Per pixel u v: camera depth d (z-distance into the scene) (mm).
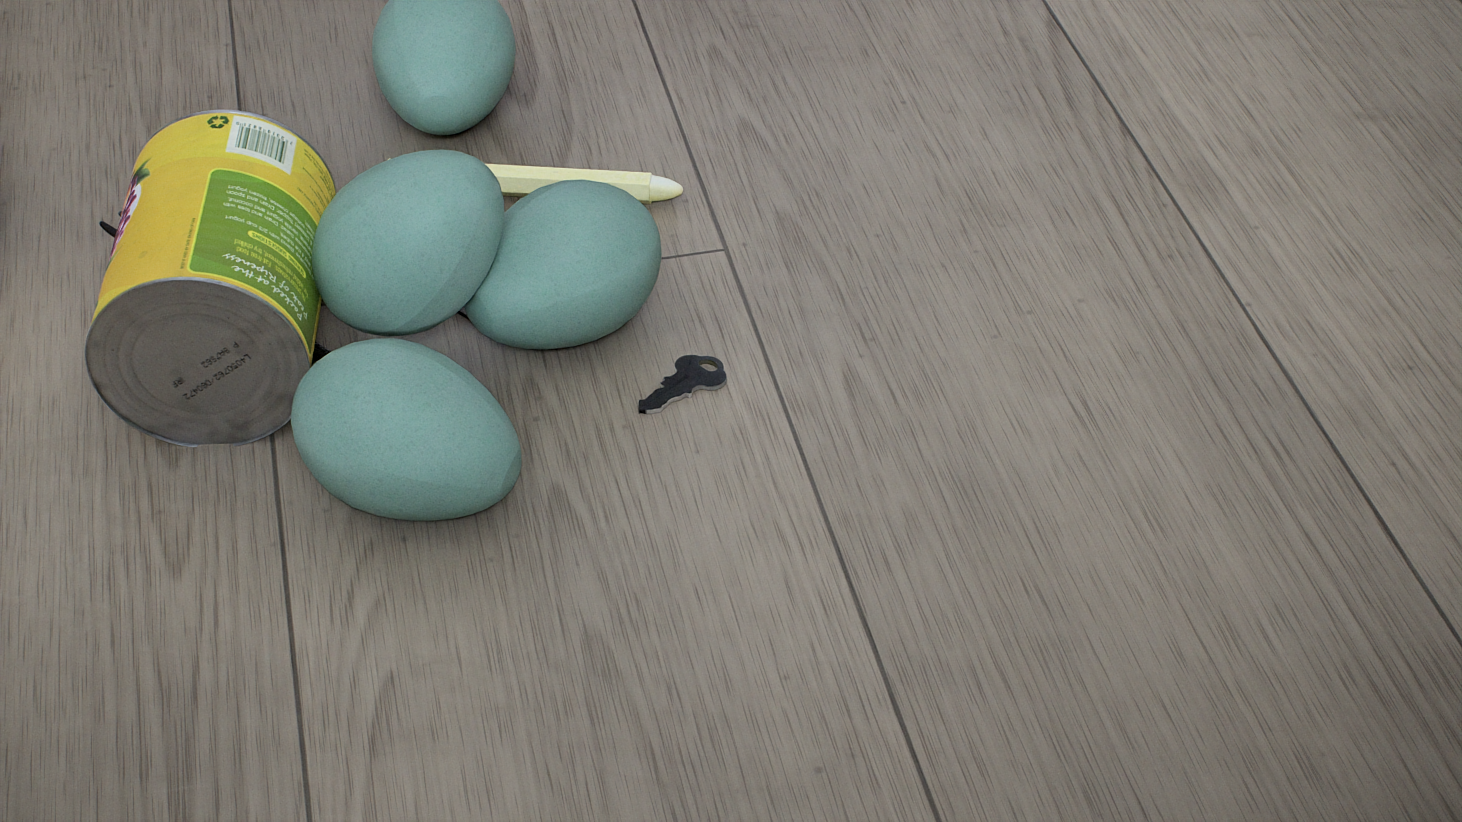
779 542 774
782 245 906
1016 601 750
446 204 788
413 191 789
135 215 813
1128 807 682
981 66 1007
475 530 782
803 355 852
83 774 701
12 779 700
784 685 724
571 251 821
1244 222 912
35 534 786
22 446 822
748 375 844
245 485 803
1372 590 751
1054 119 973
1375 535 771
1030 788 689
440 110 936
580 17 1047
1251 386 833
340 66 1018
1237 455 804
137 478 807
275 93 1002
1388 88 986
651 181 923
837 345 856
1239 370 840
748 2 1054
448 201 789
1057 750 700
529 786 694
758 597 754
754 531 779
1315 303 870
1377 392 829
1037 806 683
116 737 713
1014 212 920
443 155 798
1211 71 999
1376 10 1036
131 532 785
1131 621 742
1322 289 877
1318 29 1025
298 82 1009
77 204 939
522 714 716
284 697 724
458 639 742
